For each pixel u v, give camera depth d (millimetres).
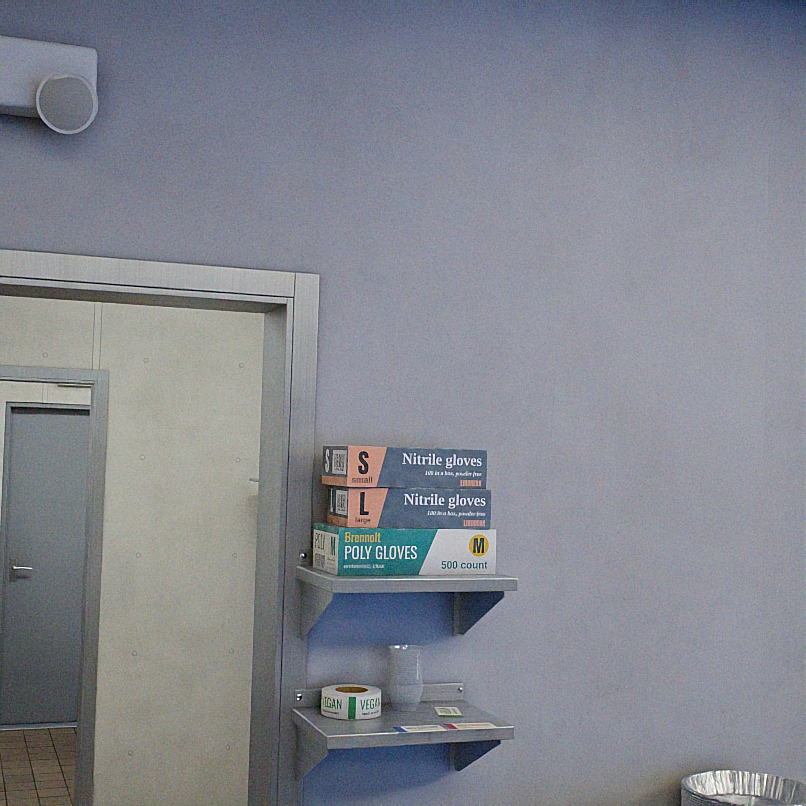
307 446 2118
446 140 2235
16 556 8025
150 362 5161
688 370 2394
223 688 5221
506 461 2254
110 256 2022
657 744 2342
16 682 7999
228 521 5252
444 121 2235
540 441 2279
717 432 2411
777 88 2487
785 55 2497
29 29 1990
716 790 2329
